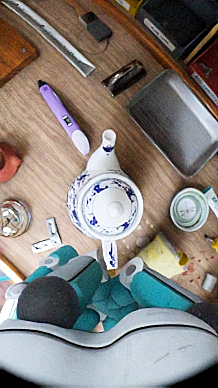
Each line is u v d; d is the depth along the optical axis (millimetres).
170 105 424
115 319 103
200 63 428
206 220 433
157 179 418
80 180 319
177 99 427
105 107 404
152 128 417
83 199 270
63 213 387
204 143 435
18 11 369
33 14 374
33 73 383
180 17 433
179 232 423
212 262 435
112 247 282
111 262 277
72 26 397
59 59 391
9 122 375
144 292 81
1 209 333
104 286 98
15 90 377
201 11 419
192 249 427
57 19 392
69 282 60
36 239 379
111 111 406
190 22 437
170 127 423
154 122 418
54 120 388
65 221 388
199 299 63
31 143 381
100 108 402
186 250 425
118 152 406
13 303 97
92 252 101
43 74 386
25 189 378
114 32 410
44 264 138
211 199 425
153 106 418
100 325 394
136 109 412
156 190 417
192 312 57
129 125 411
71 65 395
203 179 434
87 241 393
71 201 317
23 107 379
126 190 270
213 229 436
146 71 419
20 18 380
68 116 359
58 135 389
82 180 314
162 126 420
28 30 382
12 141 375
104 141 274
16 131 377
